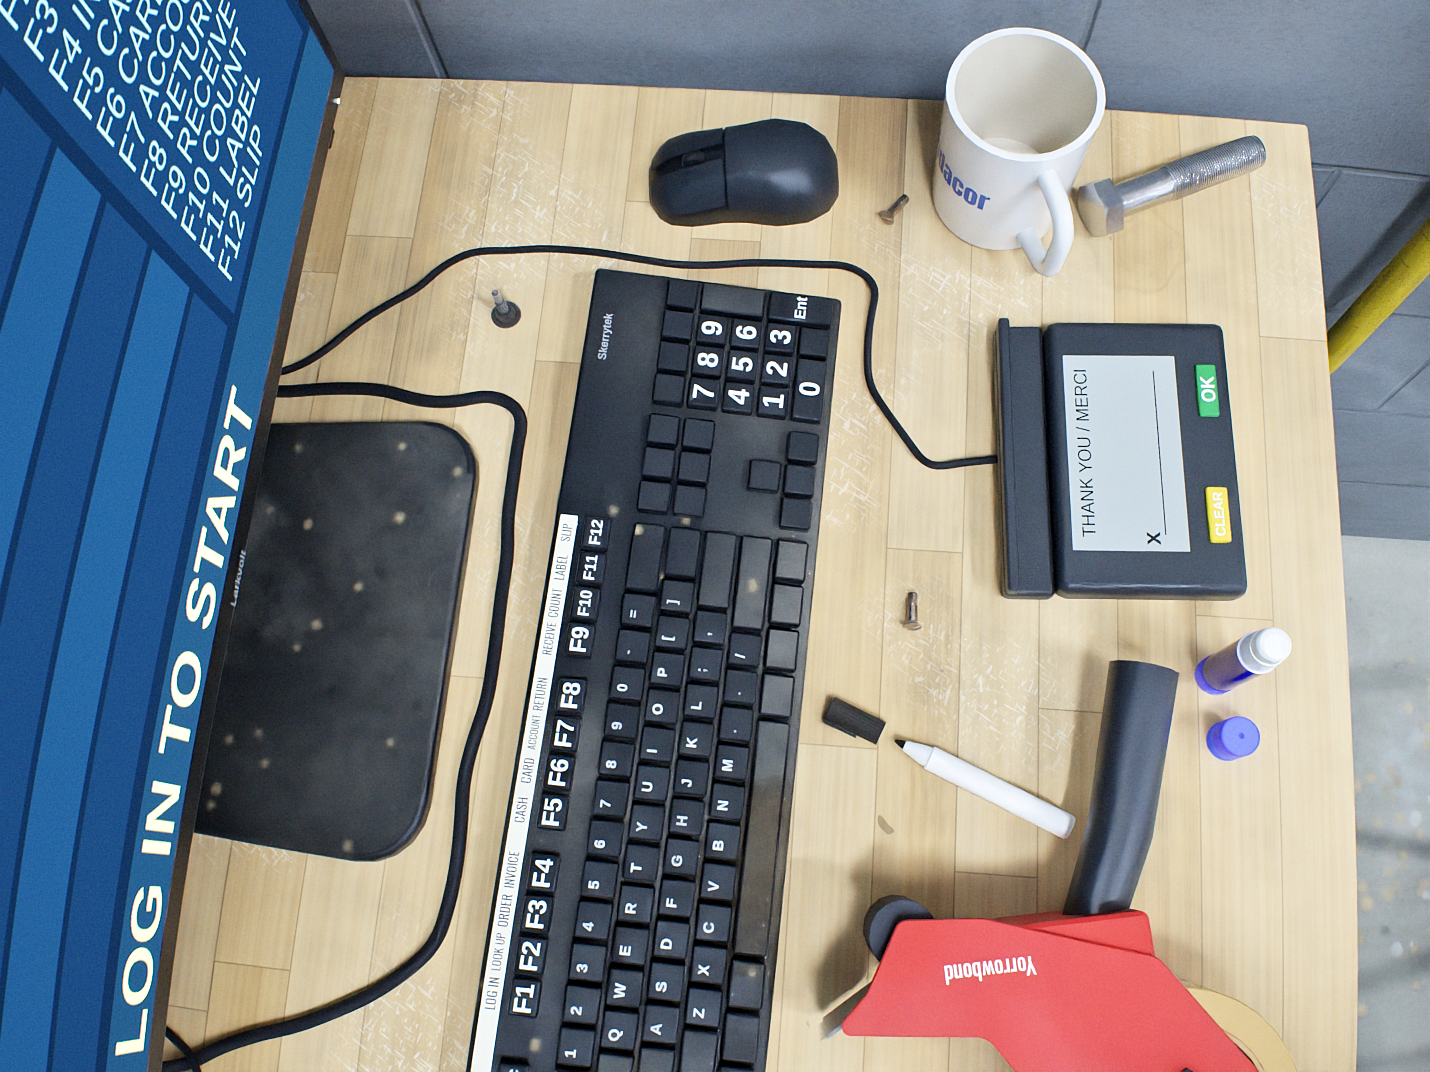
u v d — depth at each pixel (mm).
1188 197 701
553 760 588
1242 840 599
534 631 637
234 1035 577
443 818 611
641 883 583
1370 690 1492
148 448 452
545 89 733
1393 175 796
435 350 685
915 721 619
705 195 684
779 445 649
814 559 634
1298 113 745
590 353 657
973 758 613
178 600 481
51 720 398
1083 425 639
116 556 434
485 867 604
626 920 571
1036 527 632
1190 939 586
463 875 603
